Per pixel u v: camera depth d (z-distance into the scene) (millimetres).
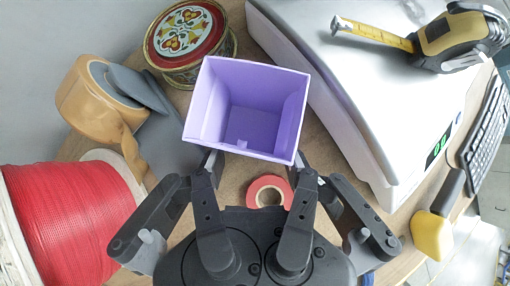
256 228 62
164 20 156
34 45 86
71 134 219
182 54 155
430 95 101
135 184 201
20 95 104
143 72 188
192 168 186
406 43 93
